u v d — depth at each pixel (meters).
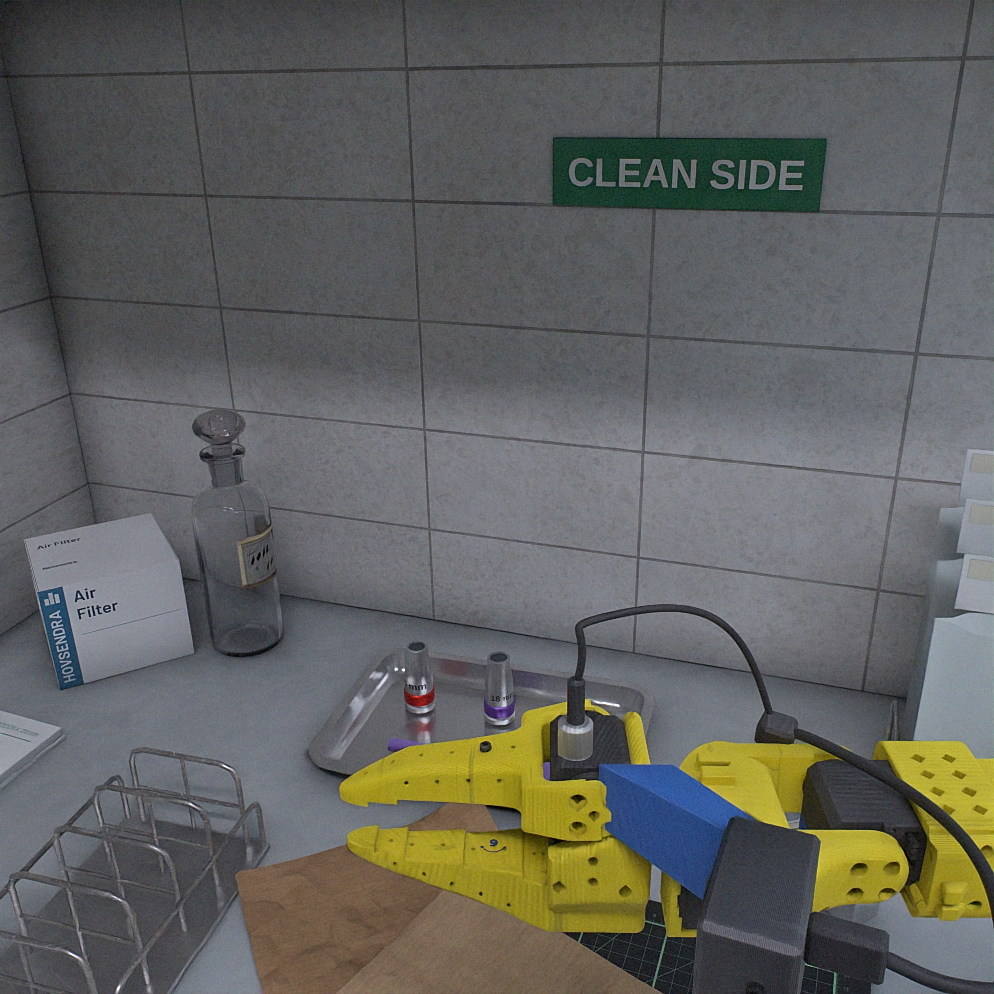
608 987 0.576
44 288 0.962
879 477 0.774
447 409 0.876
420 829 0.702
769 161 0.708
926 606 0.713
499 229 0.796
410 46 0.763
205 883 0.658
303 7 0.778
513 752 0.314
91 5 0.837
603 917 0.320
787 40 0.677
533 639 0.937
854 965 0.230
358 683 0.841
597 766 0.302
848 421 0.765
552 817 0.298
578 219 0.772
